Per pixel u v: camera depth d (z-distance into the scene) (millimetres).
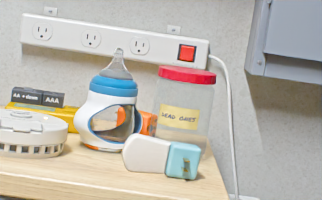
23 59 1214
